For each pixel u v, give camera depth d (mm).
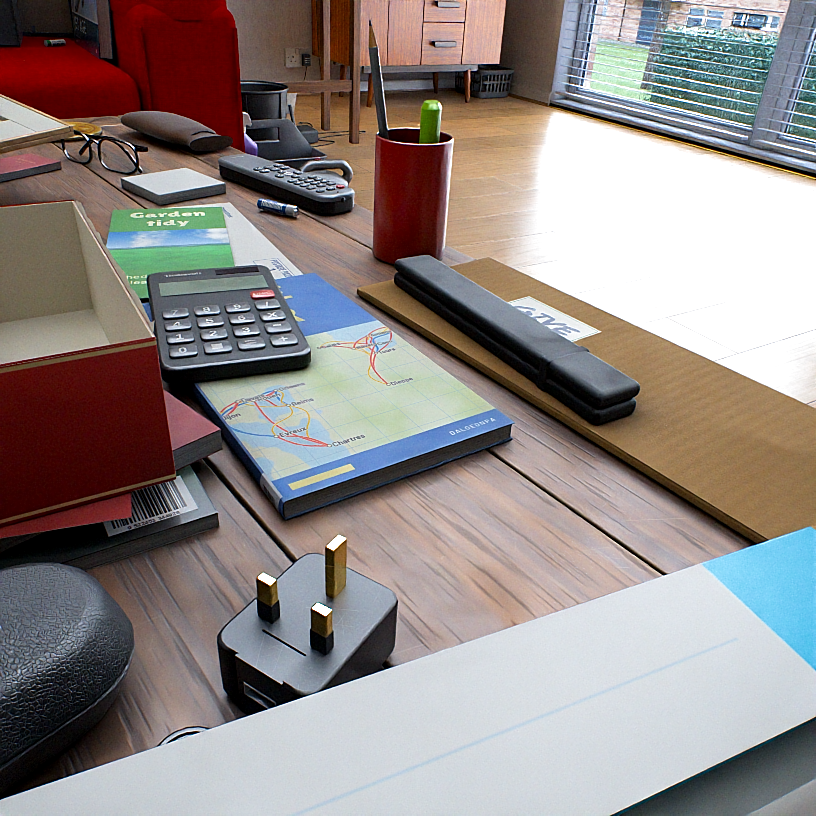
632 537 325
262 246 613
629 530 329
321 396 392
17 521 281
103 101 1442
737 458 371
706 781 175
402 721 162
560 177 2653
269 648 228
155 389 283
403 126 3306
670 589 202
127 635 233
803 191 2672
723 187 2658
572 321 504
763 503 340
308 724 160
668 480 354
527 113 3780
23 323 423
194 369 391
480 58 3805
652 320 1598
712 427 395
